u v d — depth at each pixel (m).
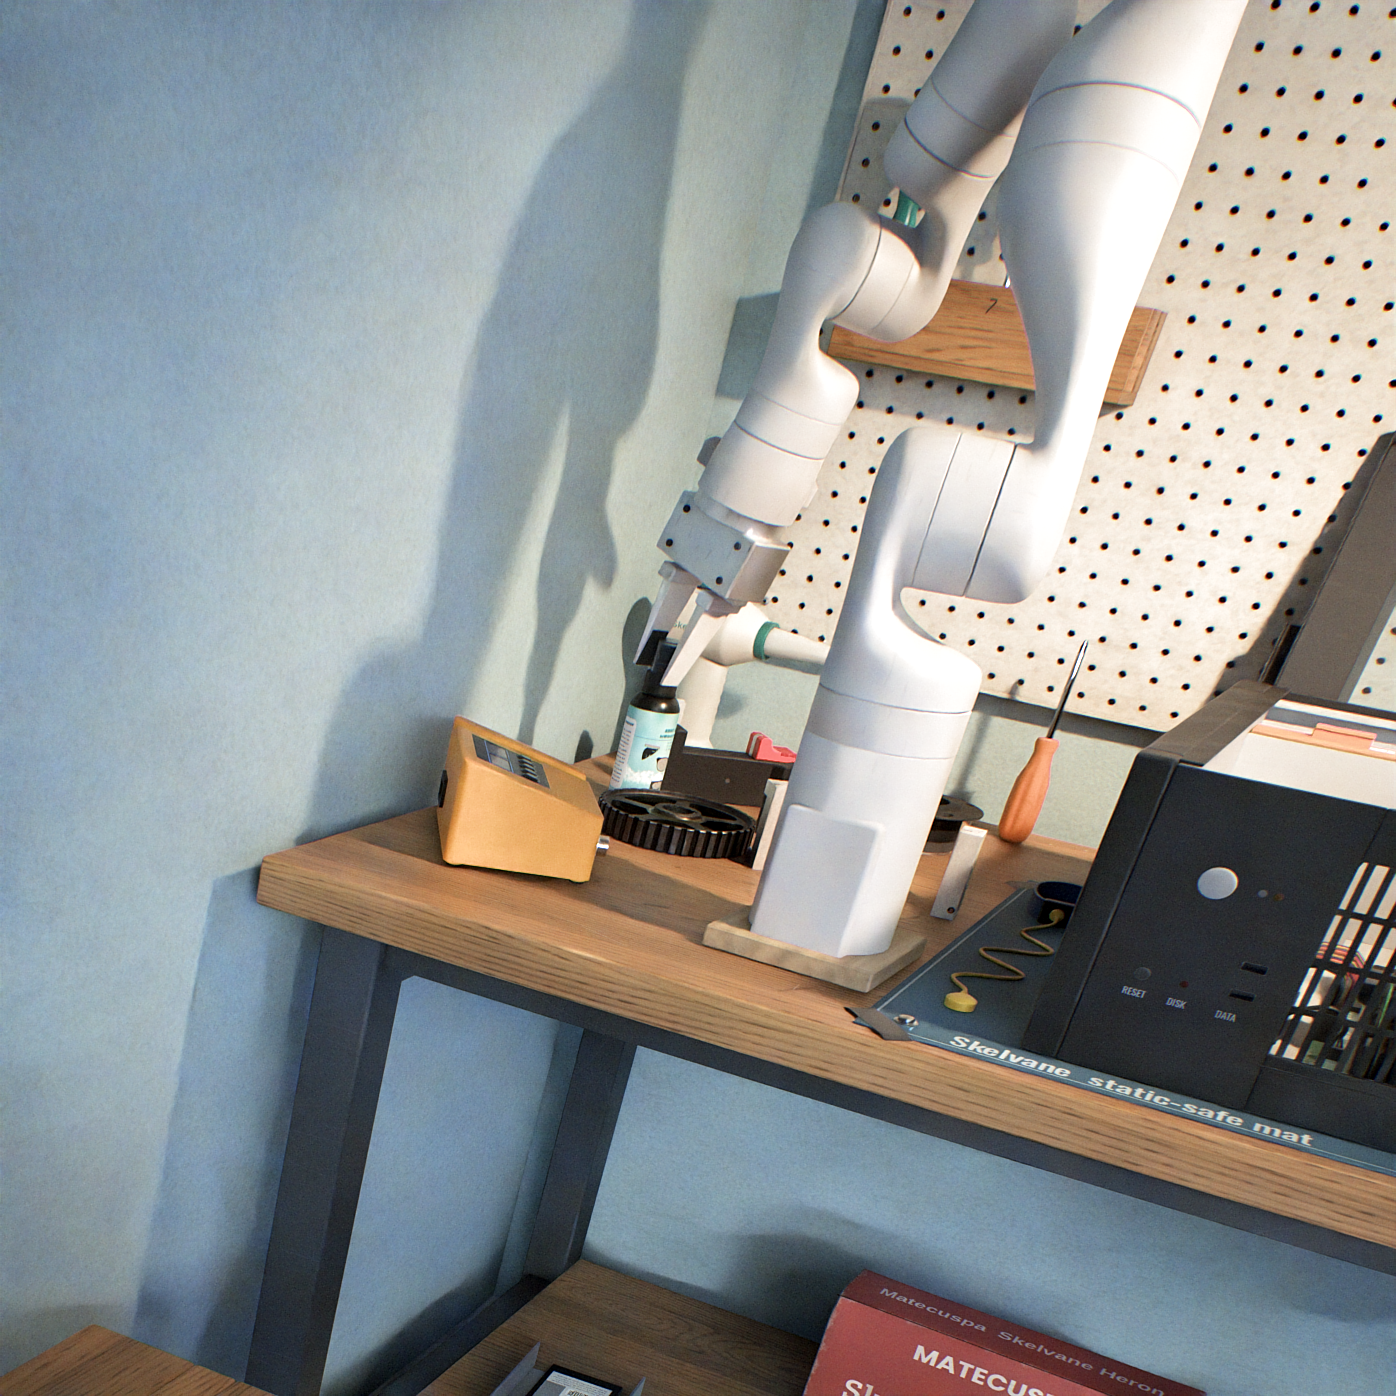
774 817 1.411
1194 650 1.603
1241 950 1.067
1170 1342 1.856
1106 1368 1.619
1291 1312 1.798
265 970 1.384
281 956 1.397
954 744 1.166
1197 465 1.557
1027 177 1.083
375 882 1.238
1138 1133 1.076
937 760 1.161
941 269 1.287
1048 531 1.088
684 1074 1.965
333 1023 1.324
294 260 1.103
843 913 1.191
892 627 1.125
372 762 1.405
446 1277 2.003
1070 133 1.069
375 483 1.264
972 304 1.522
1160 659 1.616
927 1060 1.111
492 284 1.303
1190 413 1.547
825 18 1.581
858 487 1.665
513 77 1.236
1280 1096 1.087
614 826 1.445
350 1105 1.345
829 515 1.682
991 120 1.207
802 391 1.336
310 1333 1.446
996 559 1.093
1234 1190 1.066
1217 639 1.594
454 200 1.225
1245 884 1.053
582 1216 1.975
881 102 1.562
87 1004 1.198
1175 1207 1.133
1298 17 1.442
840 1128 1.915
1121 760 1.679
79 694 1.073
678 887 1.351
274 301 1.100
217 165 1.018
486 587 1.460
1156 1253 1.829
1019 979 1.270
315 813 1.359
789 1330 2.026
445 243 1.234
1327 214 1.471
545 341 1.397
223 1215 1.481
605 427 1.538
